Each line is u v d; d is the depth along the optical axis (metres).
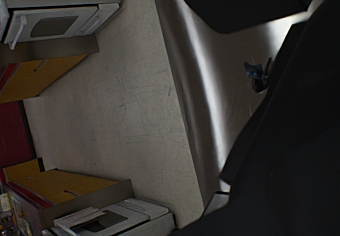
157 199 3.148
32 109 7.177
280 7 0.102
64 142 5.559
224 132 0.682
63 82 4.870
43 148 7.100
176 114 2.565
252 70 0.528
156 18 2.511
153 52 2.649
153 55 2.659
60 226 2.927
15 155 7.727
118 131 3.578
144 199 3.392
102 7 2.774
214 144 0.718
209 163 0.748
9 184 5.608
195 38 0.695
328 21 0.054
